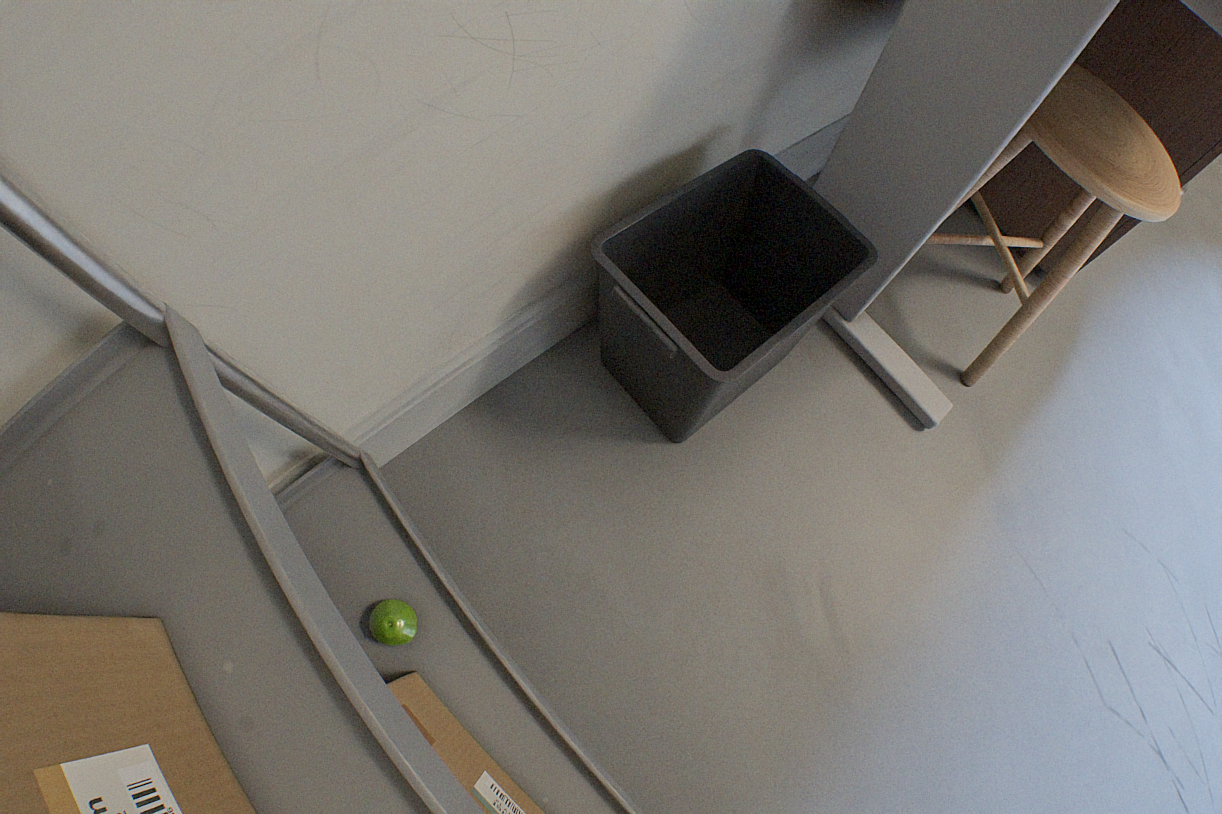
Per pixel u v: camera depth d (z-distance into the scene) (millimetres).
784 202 670
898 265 696
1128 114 541
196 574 243
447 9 310
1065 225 734
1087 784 602
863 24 679
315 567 569
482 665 543
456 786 222
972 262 987
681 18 459
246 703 221
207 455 269
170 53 210
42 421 263
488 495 765
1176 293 1027
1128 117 537
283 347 459
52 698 134
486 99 401
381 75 320
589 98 479
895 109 547
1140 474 824
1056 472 819
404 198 429
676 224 664
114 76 196
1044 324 942
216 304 366
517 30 362
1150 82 570
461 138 419
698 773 630
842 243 631
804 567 745
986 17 391
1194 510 798
